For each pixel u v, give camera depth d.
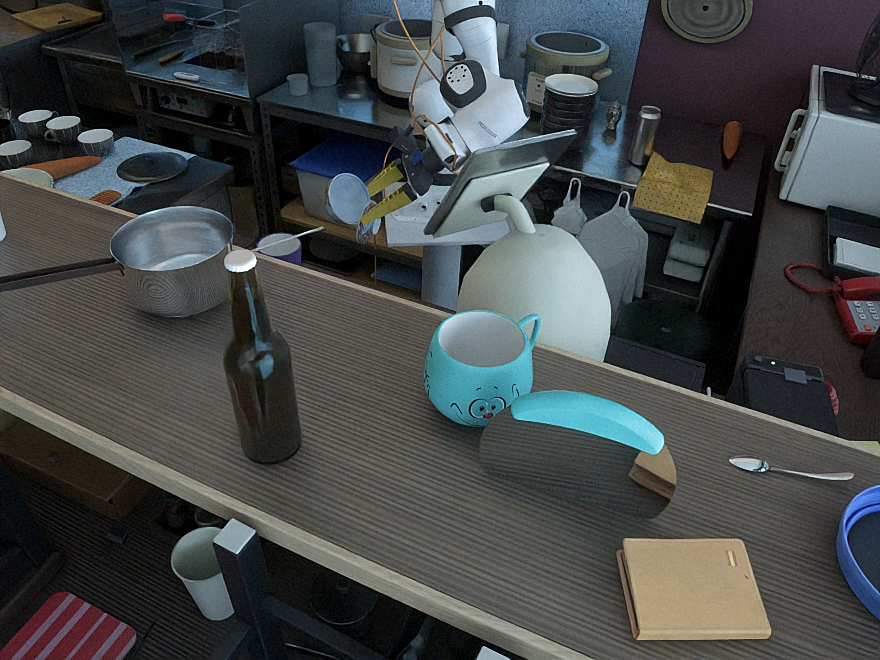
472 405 0.739
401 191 1.254
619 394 0.852
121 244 0.934
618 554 0.673
